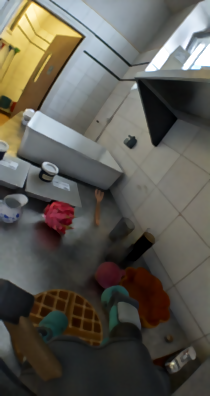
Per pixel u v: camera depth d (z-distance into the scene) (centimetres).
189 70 37.3
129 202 86.5
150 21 159.1
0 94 314.5
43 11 236.9
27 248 35.1
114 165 105.9
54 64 175.6
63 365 5.2
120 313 10.0
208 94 42.5
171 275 52.2
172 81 51.5
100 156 124.3
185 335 37.9
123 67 181.1
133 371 5.5
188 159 67.8
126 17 148.6
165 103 77.7
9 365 13.2
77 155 76.5
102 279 36.7
